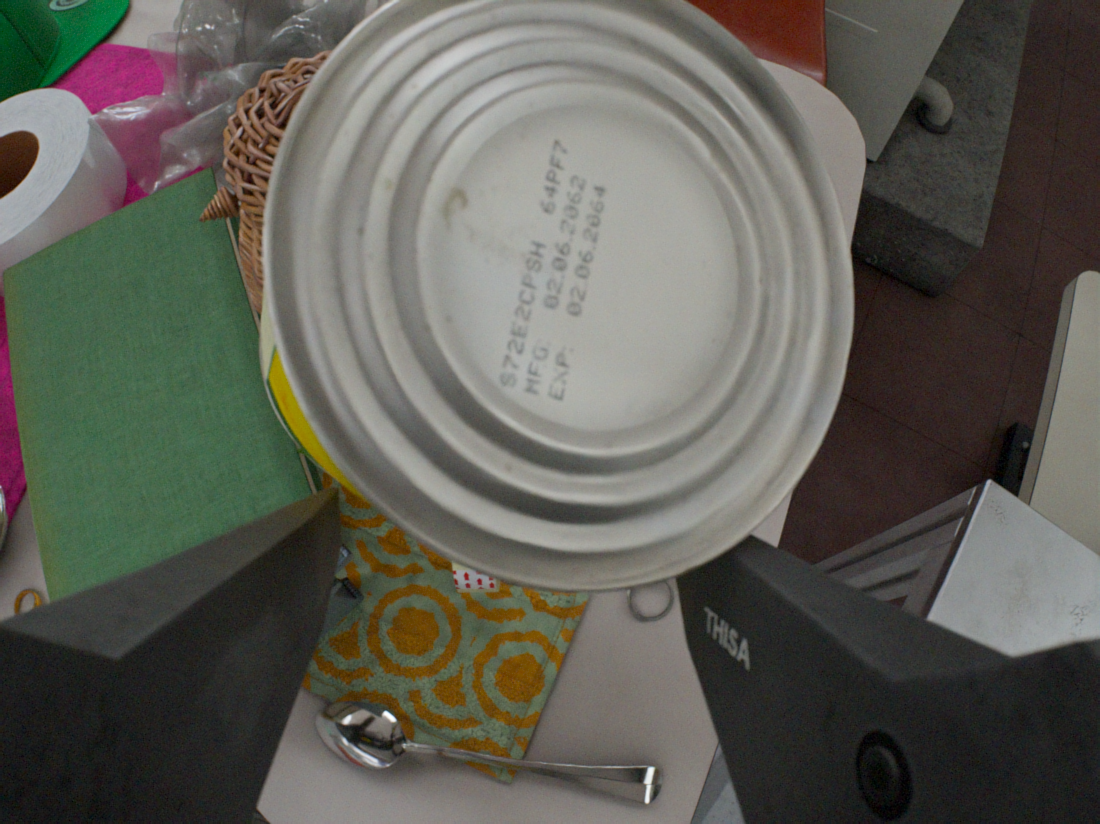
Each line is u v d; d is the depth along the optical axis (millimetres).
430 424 75
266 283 66
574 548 82
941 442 1187
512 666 358
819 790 67
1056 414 718
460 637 362
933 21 859
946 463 1174
